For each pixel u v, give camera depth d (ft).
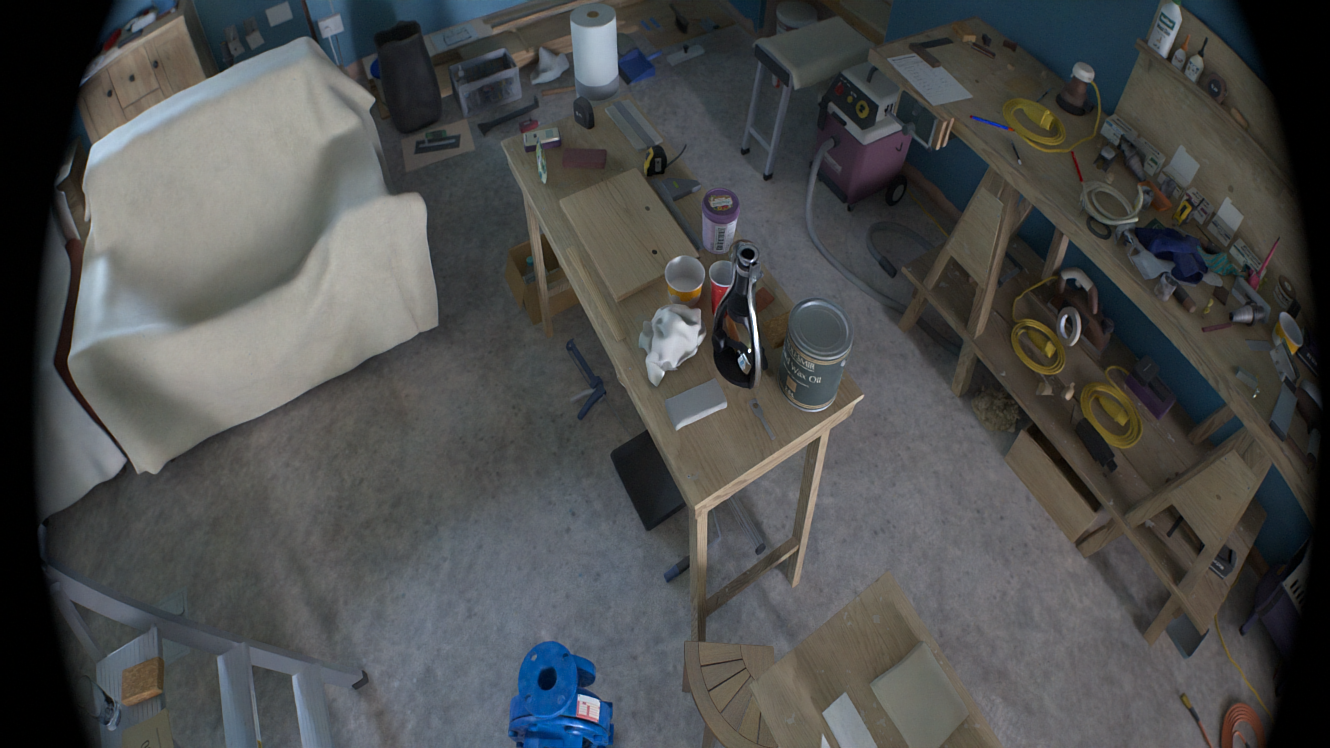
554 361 8.308
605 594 6.597
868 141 8.995
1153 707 5.948
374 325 7.721
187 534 6.757
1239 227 5.755
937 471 7.519
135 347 6.002
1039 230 8.573
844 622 4.727
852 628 4.702
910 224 10.060
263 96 7.055
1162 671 6.154
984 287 7.145
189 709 5.701
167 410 6.692
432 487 7.234
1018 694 6.080
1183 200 5.969
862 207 10.254
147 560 6.539
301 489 7.155
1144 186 5.838
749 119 10.528
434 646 6.241
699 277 5.258
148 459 6.663
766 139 10.377
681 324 4.720
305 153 7.483
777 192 10.403
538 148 6.024
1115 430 6.856
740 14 13.507
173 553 6.614
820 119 9.586
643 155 6.327
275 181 7.390
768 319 5.129
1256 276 5.229
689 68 12.578
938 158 9.887
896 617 4.753
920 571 6.813
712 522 7.082
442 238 9.599
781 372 4.652
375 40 10.232
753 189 10.429
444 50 12.199
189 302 6.720
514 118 11.456
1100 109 6.572
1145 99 6.353
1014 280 8.168
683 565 6.676
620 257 5.417
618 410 7.898
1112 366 7.355
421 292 7.821
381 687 5.991
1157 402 6.910
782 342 4.937
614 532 6.986
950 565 6.855
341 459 7.399
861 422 7.889
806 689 4.454
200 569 6.535
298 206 7.389
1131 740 5.780
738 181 10.538
